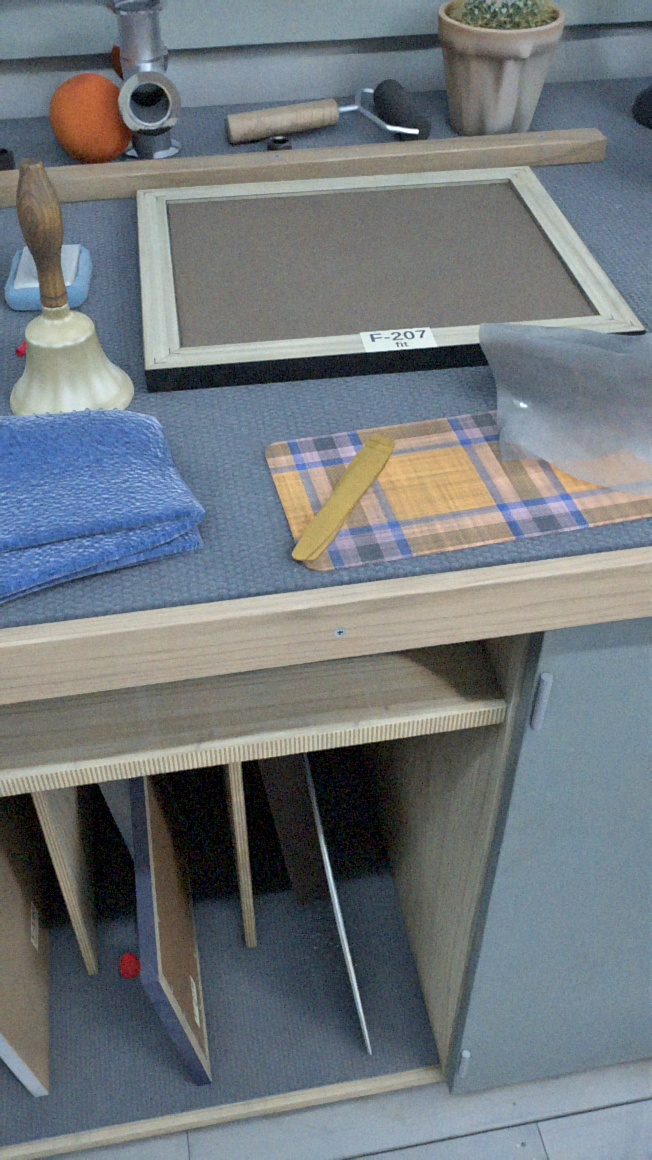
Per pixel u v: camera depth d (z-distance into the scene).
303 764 1.095
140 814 1.110
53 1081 1.154
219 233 0.870
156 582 0.593
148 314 0.769
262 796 1.422
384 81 1.085
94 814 1.401
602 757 0.770
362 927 1.284
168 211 0.900
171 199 0.910
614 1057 1.172
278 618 0.584
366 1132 1.235
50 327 0.678
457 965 1.021
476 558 0.607
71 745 0.725
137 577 0.596
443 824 1.004
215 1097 1.141
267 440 0.690
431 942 1.136
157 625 0.572
